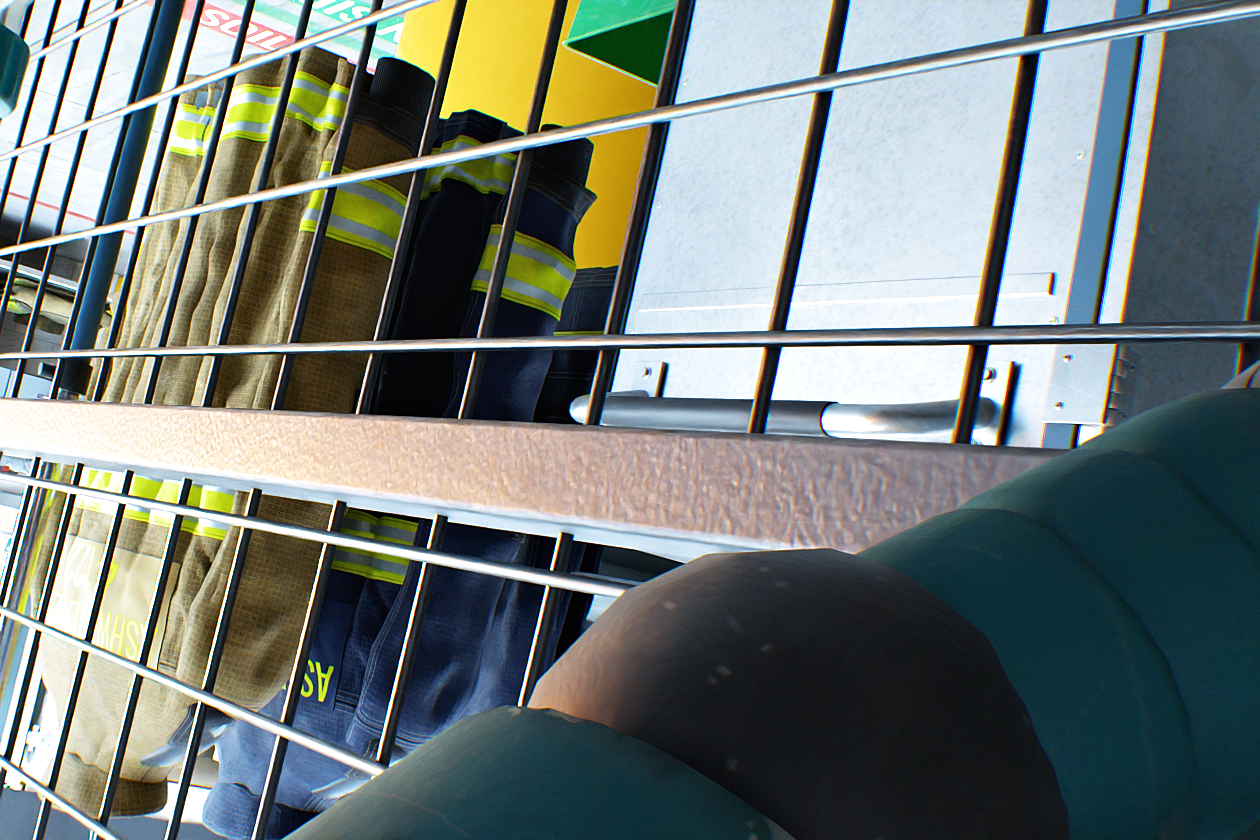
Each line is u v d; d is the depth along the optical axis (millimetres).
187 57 637
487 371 1896
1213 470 57
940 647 50
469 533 1867
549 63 410
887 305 1389
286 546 1770
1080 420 1177
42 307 7287
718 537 290
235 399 1861
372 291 1824
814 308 1466
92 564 1990
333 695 1926
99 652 549
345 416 420
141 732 1853
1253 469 56
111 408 562
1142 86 1204
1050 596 53
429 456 380
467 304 1949
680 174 1684
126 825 8305
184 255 585
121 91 4817
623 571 2828
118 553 1943
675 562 2863
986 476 242
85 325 1970
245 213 1908
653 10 2260
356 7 3648
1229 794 53
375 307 1834
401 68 1844
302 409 1786
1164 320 1196
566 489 332
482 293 1905
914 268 1372
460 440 370
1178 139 1202
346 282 1810
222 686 1773
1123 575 54
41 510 1953
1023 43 271
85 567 2010
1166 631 53
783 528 276
